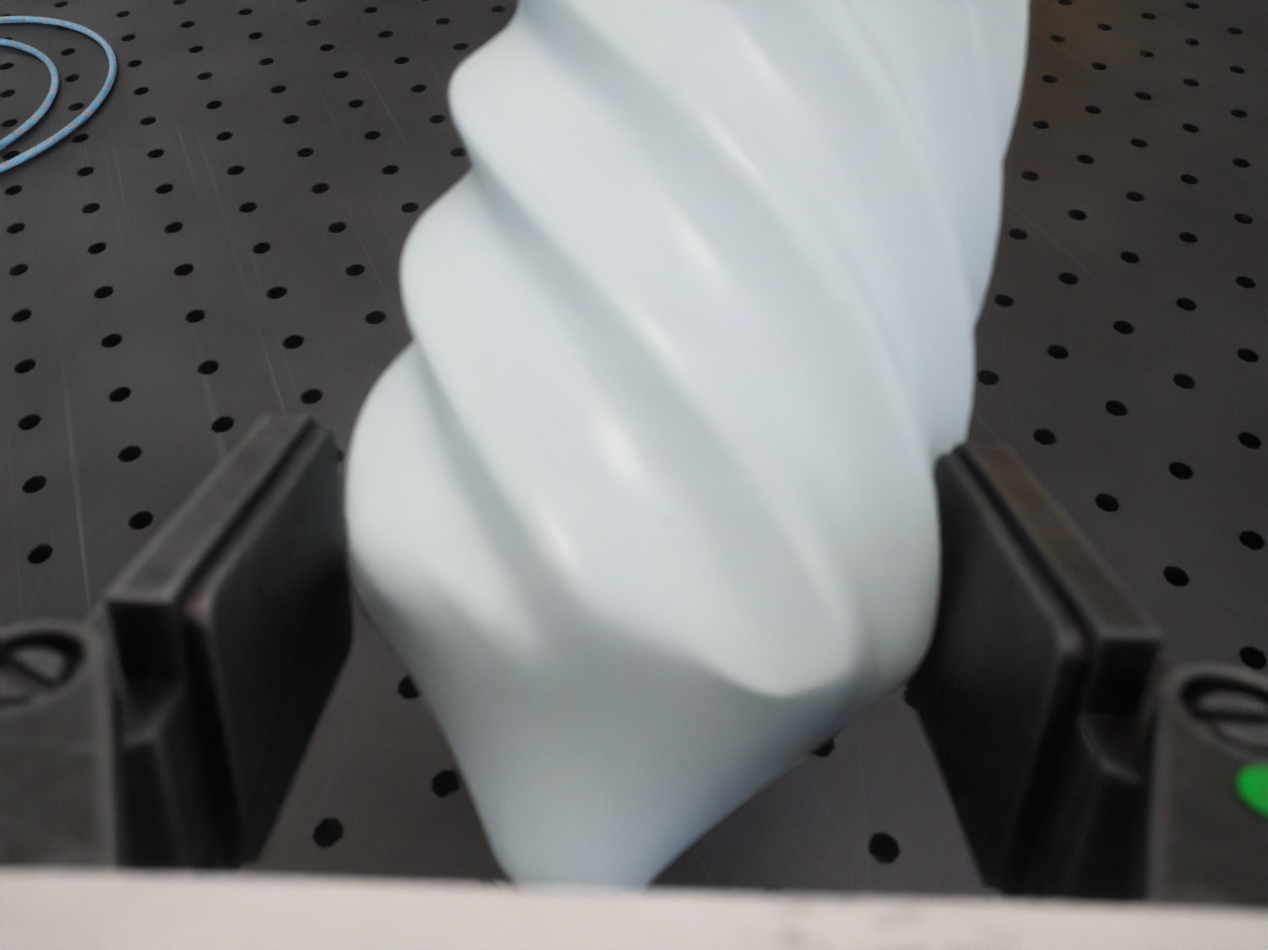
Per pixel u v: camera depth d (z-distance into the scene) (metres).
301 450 0.103
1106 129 0.364
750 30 0.097
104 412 0.279
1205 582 0.238
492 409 0.090
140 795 0.074
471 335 0.096
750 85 0.096
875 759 0.211
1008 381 0.281
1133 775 0.073
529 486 0.086
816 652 0.090
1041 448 0.265
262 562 0.089
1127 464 0.261
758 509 0.087
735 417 0.087
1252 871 0.058
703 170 0.092
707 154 0.091
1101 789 0.075
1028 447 0.266
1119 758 0.075
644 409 0.089
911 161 0.096
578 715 0.092
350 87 0.390
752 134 0.092
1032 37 0.409
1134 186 0.341
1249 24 0.417
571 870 0.103
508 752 0.099
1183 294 0.305
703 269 0.093
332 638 0.113
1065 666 0.079
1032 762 0.083
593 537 0.085
